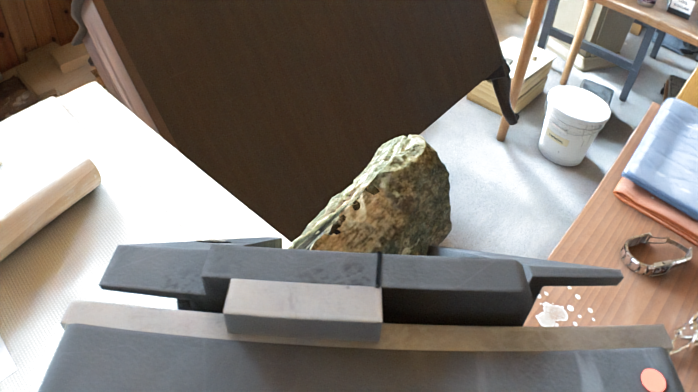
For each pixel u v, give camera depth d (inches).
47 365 13.14
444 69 53.26
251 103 35.98
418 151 6.54
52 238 16.83
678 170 21.52
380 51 45.90
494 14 121.81
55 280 15.47
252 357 2.57
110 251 16.59
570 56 91.21
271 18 37.08
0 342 13.45
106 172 19.65
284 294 2.71
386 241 6.49
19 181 19.01
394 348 2.69
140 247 3.17
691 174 21.21
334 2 41.72
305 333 2.68
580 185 73.02
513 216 67.37
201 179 20.26
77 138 21.31
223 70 34.25
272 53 37.23
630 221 20.65
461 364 2.60
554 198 70.52
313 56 40.13
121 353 2.51
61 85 68.29
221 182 34.30
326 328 2.65
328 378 2.50
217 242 4.28
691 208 19.80
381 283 2.82
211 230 18.21
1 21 70.82
